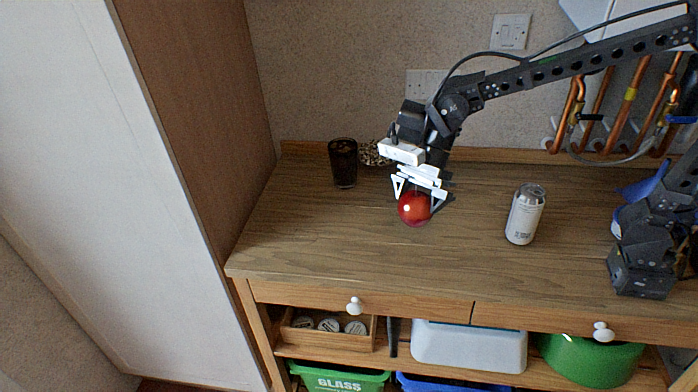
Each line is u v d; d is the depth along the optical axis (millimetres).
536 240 985
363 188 1184
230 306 1115
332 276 943
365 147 1199
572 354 1085
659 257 781
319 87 1196
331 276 943
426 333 1131
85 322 1329
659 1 666
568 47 1012
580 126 1097
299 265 975
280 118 1288
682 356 1573
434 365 1183
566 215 1044
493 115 1161
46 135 823
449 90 711
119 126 775
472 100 738
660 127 969
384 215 1090
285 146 1331
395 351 1220
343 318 1315
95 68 701
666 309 821
